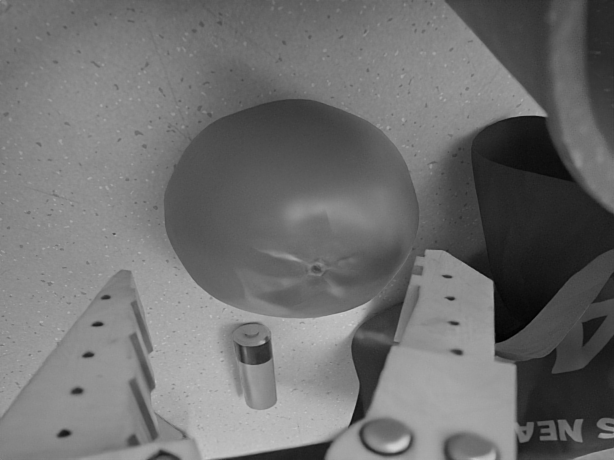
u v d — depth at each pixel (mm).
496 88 143
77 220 147
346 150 109
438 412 65
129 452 62
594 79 84
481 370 70
